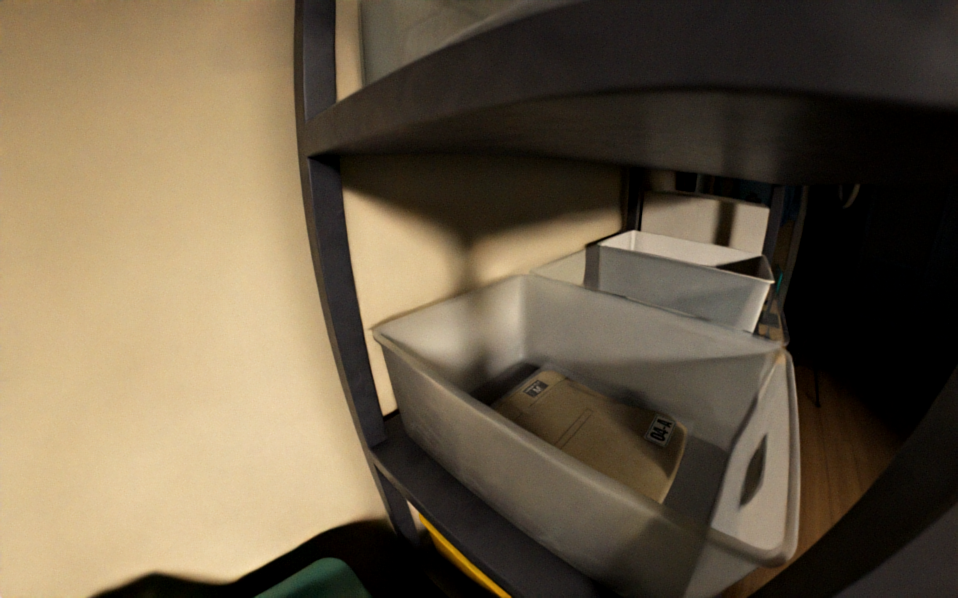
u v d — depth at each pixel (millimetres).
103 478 159
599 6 62
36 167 101
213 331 239
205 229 217
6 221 92
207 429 243
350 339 302
